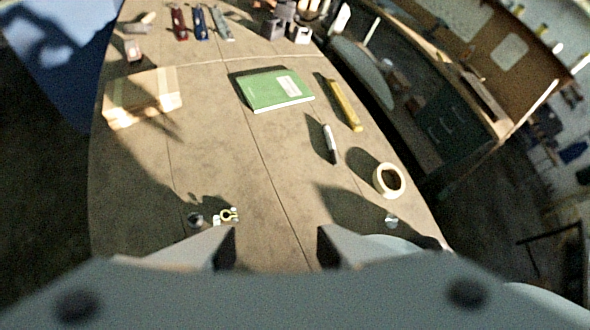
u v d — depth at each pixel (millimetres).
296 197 465
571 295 1782
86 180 941
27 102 945
